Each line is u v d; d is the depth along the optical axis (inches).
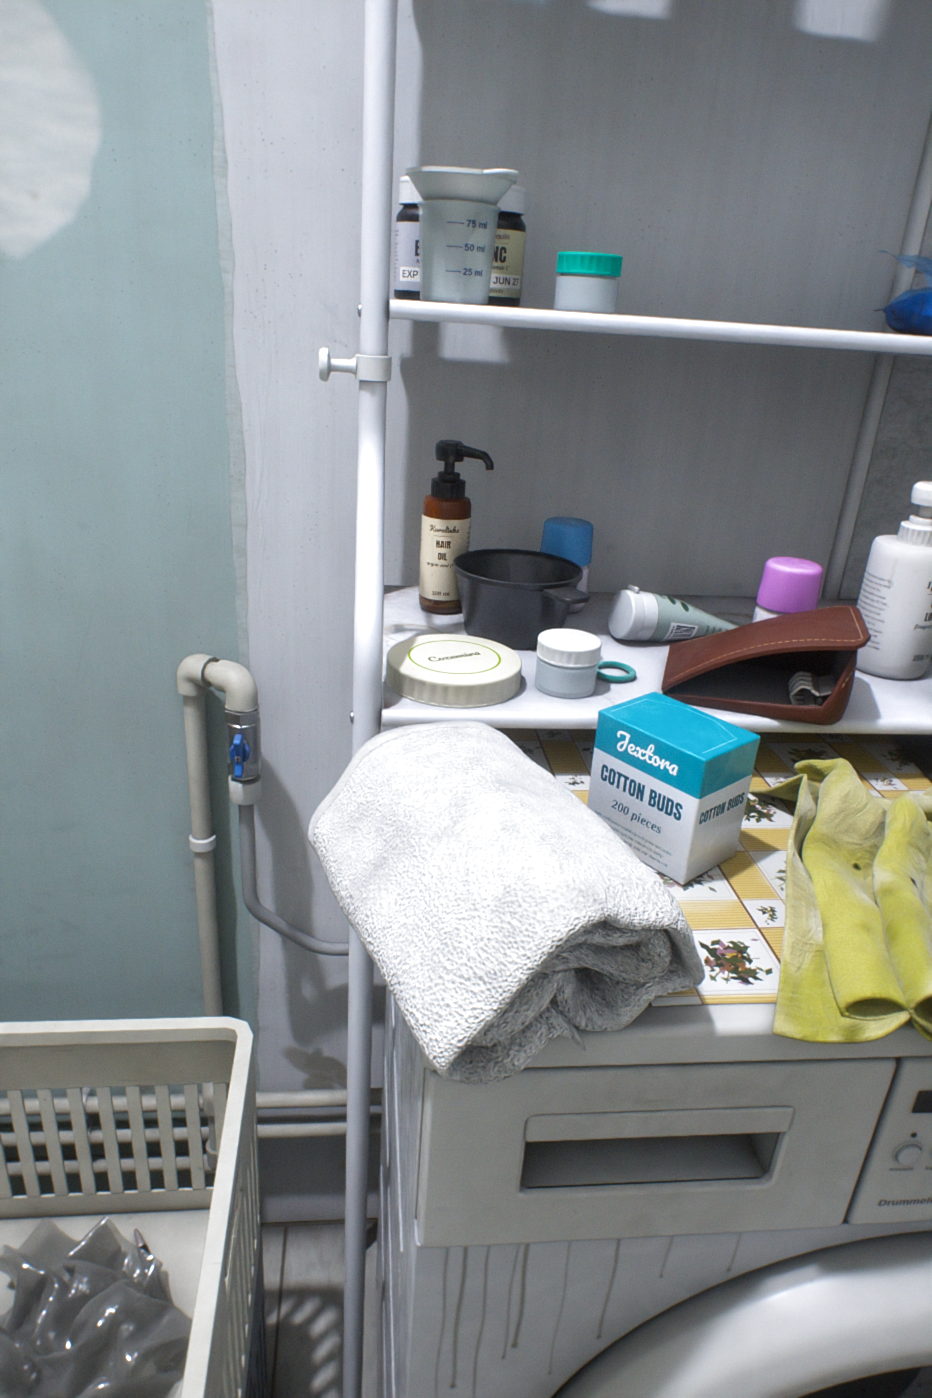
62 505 32.16
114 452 31.60
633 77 28.54
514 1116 17.12
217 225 29.08
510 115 28.65
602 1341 20.53
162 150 28.11
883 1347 18.97
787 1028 16.51
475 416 32.31
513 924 14.64
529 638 28.16
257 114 27.99
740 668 27.75
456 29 27.59
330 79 27.80
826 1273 19.68
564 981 15.23
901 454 33.97
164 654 34.77
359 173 28.90
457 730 20.50
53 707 35.21
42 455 31.41
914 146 30.10
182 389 30.98
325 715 36.49
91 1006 41.23
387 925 16.40
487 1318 19.79
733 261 31.03
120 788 36.90
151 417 31.25
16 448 31.24
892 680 28.03
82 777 36.54
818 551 35.64
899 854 20.31
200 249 29.32
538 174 29.39
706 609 33.60
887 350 25.11
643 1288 19.88
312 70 27.66
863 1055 17.26
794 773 26.10
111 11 26.57
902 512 34.90
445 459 29.23
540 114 28.71
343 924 40.75
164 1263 34.69
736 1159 19.14
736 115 29.24
